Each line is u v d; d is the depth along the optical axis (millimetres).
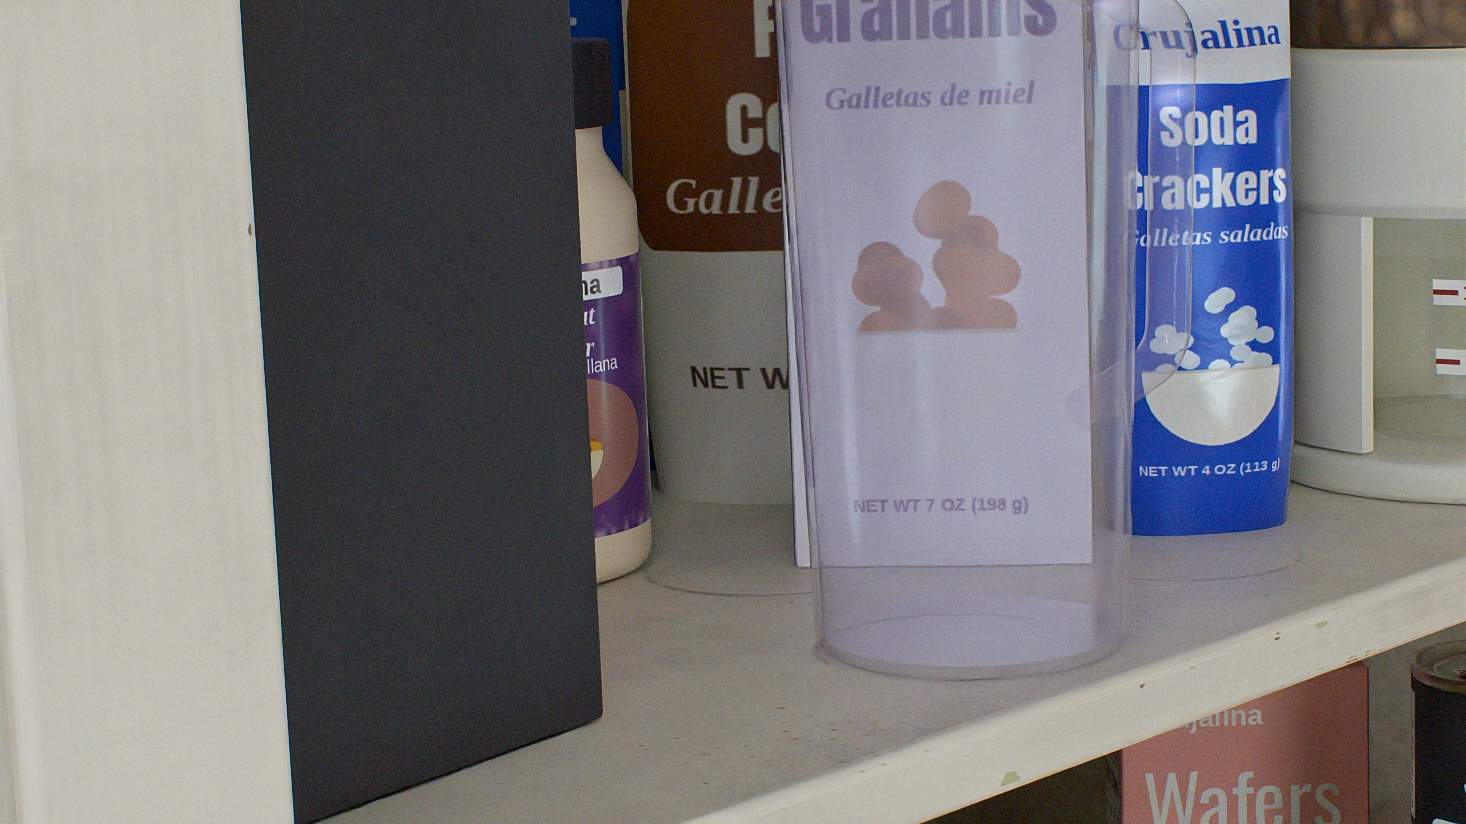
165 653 492
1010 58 794
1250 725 1036
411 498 616
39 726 475
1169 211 831
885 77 799
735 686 699
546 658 654
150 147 481
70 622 478
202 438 494
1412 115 861
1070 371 807
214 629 499
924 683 695
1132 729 699
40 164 466
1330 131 880
